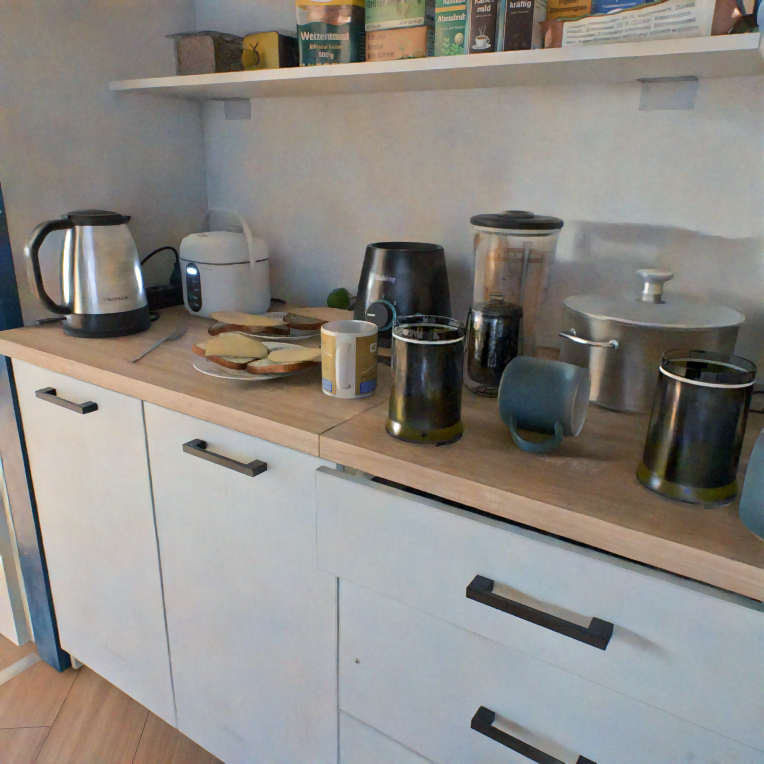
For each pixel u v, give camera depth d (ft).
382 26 3.689
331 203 4.580
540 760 2.454
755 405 3.050
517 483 2.250
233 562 3.371
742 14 2.479
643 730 2.282
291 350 3.409
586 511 2.077
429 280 3.689
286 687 3.399
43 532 4.513
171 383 3.170
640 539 1.973
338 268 4.695
